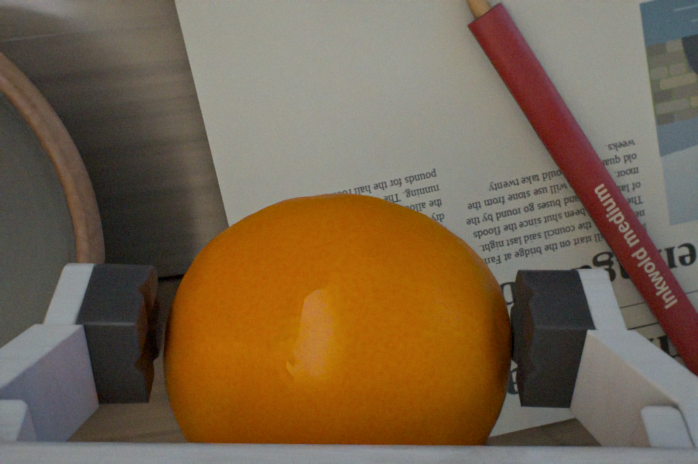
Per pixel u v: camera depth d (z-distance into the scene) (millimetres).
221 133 328
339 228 150
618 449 121
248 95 326
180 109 331
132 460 117
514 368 352
